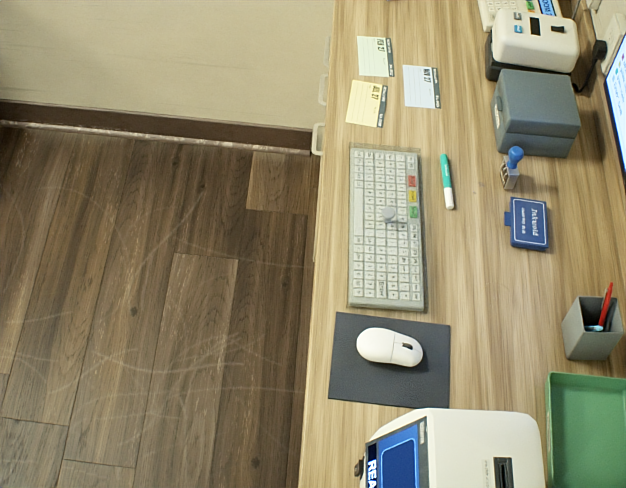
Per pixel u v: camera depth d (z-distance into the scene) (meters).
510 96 1.840
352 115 1.909
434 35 2.094
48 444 2.190
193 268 2.552
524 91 1.854
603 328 1.609
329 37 2.203
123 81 2.671
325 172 1.809
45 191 2.674
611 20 1.887
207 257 2.579
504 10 1.975
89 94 2.721
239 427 2.268
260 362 2.388
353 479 1.420
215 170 2.778
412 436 1.289
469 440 1.257
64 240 2.572
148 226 2.628
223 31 2.500
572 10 2.199
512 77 1.877
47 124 2.820
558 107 1.834
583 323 1.627
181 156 2.801
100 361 2.347
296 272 2.574
